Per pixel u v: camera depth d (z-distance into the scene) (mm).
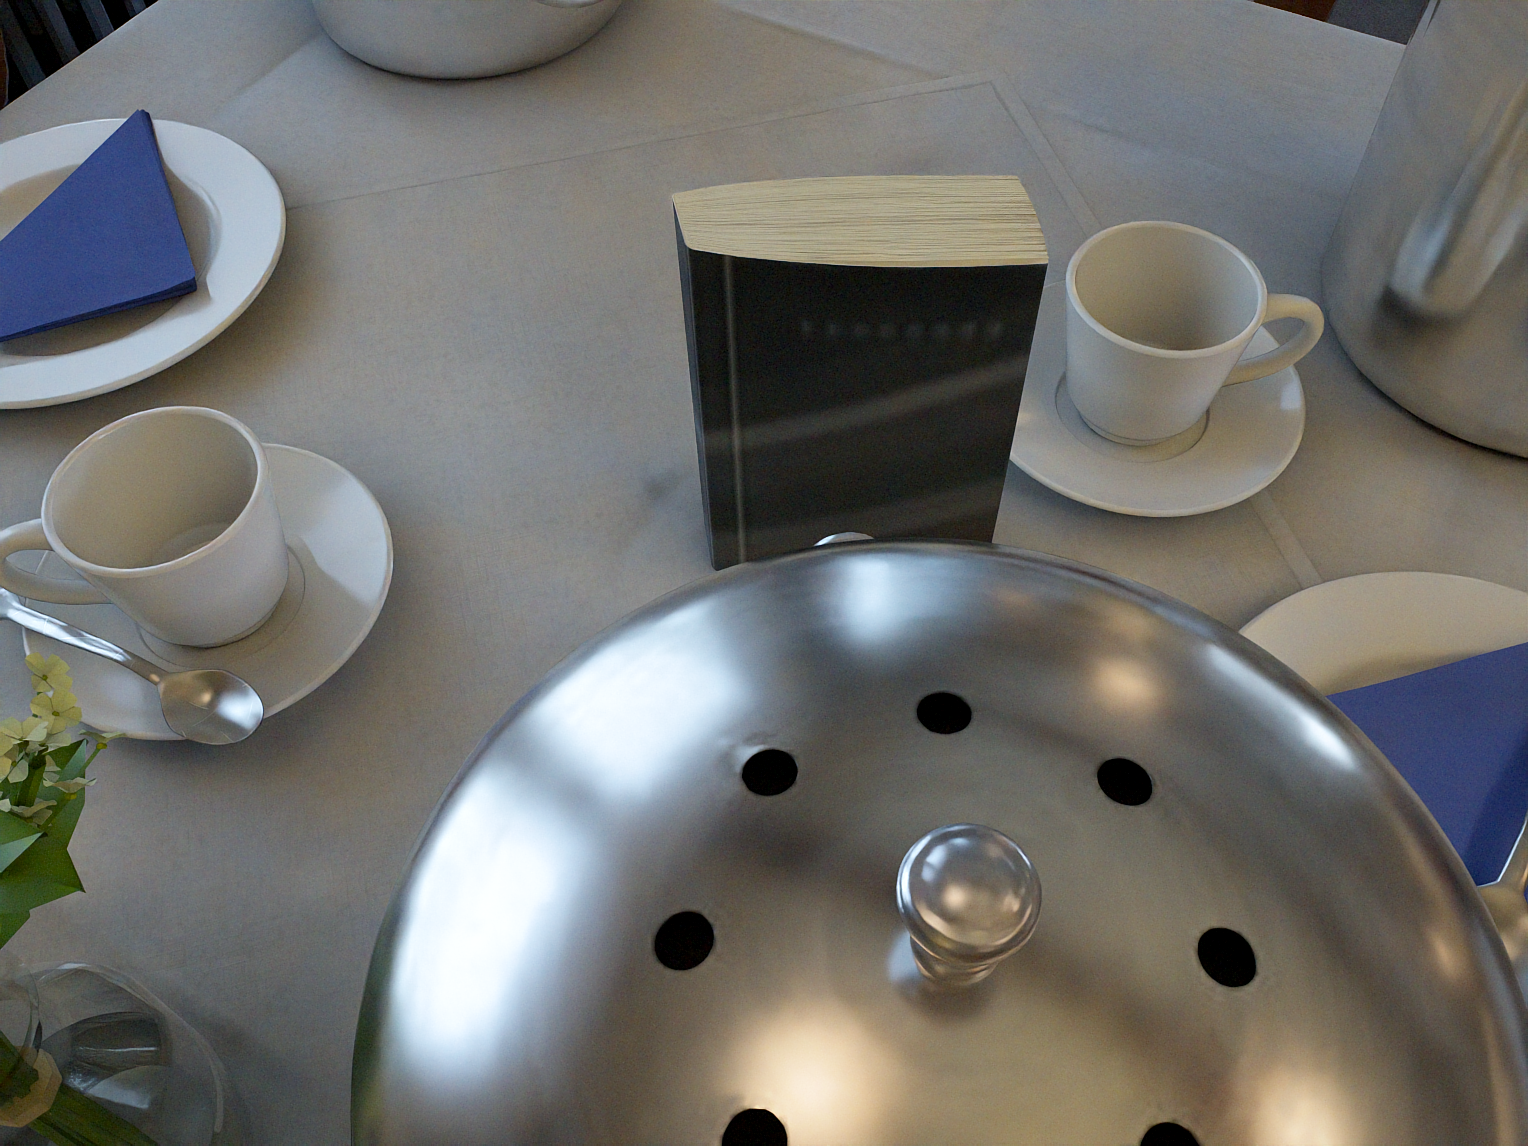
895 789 216
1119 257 576
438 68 749
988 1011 194
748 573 264
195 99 756
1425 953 212
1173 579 558
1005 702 228
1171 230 568
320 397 623
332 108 749
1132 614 251
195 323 625
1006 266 412
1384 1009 204
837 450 486
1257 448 580
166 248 648
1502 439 583
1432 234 549
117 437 512
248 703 499
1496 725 489
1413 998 206
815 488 505
